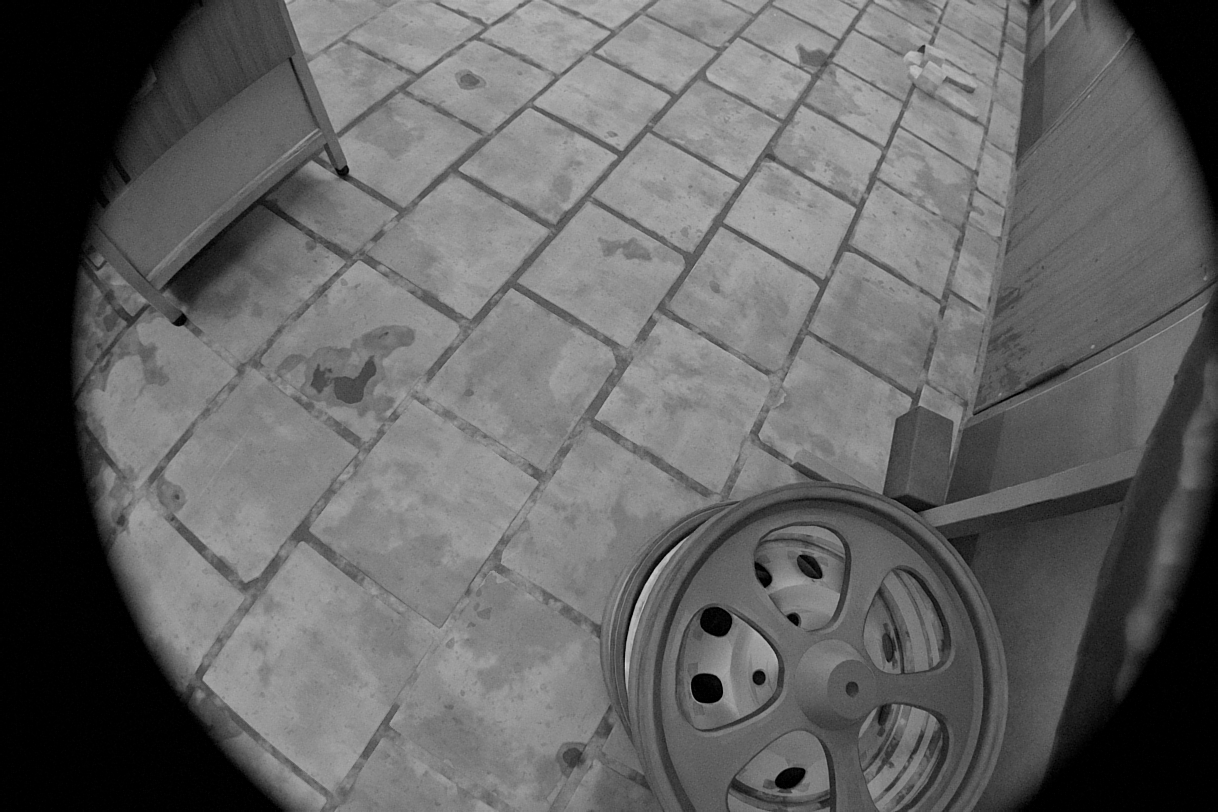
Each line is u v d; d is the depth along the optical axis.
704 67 1.367
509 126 1.145
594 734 0.689
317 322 0.872
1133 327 0.683
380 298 0.913
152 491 0.701
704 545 0.468
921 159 1.367
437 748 0.644
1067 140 1.184
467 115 1.139
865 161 1.314
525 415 0.870
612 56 1.317
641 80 1.296
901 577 0.570
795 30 1.538
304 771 0.593
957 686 0.463
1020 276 1.109
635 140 1.196
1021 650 0.579
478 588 0.746
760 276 1.086
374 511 0.762
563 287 0.990
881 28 1.658
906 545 0.519
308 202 0.971
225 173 0.765
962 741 0.440
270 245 0.917
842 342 1.050
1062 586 0.576
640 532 0.821
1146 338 0.647
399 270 0.943
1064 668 0.501
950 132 1.458
